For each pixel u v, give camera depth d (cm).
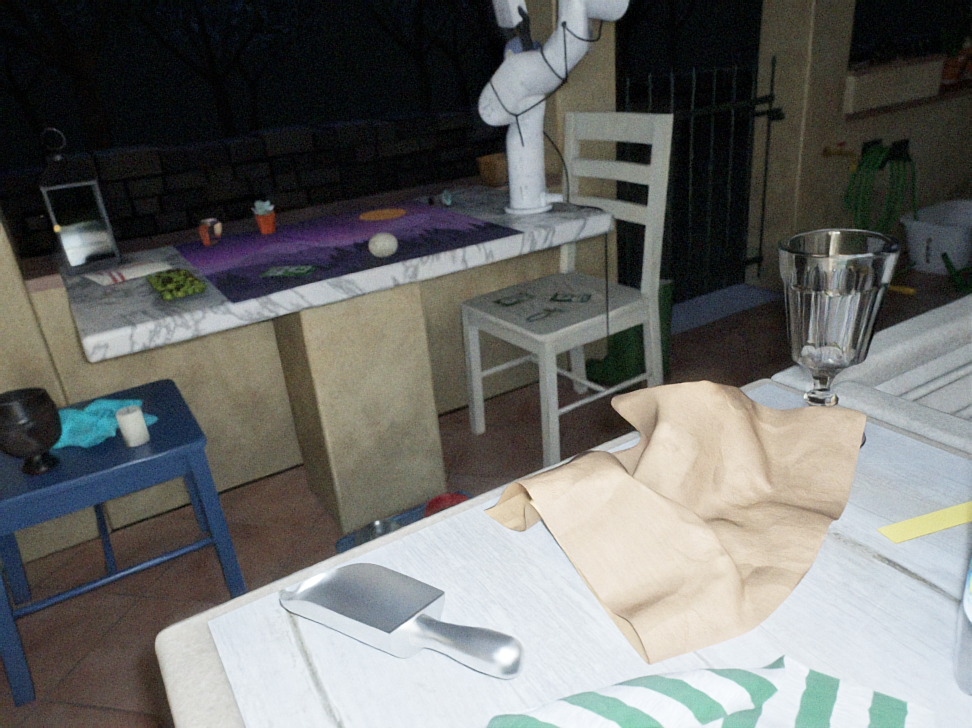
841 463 53.7
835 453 54.4
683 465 51.7
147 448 155.4
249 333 213.3
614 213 221.6
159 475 156.0
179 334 137.1
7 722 151.6
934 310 83.1
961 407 76.6
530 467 220.6
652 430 56.4
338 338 179.0
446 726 37.9
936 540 47.7
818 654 40.1
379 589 46.4
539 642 42.5
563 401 258.5
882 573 45.3
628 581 45.4
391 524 193.3
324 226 196.9
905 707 36.6
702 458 52.7
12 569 181.5
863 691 37.6
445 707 38.9
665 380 263.4
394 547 51.7
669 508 46.2
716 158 682.4
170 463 156.4
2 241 175.3
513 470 219.9
